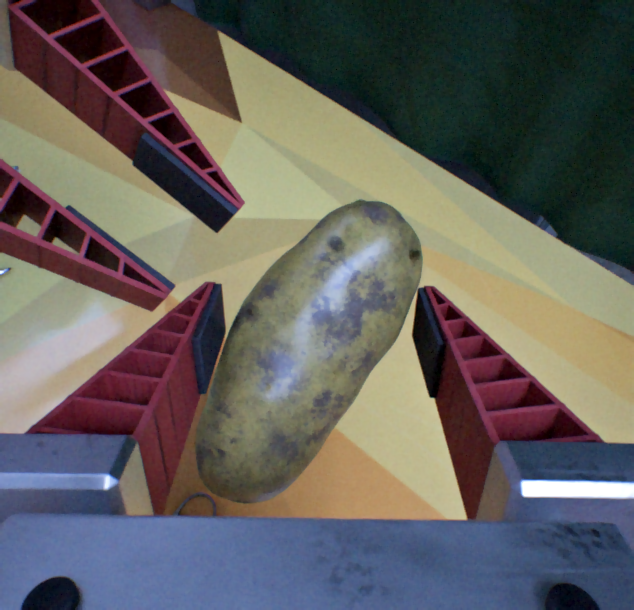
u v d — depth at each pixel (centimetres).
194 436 33.9
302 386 13.8
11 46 13.4
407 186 50.2
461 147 51.5
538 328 41.5
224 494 14.2
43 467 8.0
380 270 14.1
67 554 6.6
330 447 34.2
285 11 57.5
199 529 7.0
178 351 11.8
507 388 10.9
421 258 15.2
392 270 14.2
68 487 7.8
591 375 39.3
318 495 32.4
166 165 13.9
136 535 6.9
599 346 41.0
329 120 55.3
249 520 7.1
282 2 57.0
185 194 14.7
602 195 42.5
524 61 42.2
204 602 6.1
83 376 35.6
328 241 14.2
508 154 47.6
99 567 6.5
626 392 38.7
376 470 33.6
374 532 7.0
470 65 44.6
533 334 41.1
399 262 14.3
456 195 50.0
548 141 43.5
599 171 41.8
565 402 37.8
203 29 63.9
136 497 8.7
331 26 53.4
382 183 50.1
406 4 45.8
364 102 57.3
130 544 6.8
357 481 33.1
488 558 6.7
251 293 14.8
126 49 13.3
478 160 51.3
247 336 14.0
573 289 44.3
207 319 13.5
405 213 47.9
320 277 13.9
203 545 6.8
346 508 32.1
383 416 35.9
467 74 45.3
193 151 14.3
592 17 35.8
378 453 34.3
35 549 6.7
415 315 15.7
